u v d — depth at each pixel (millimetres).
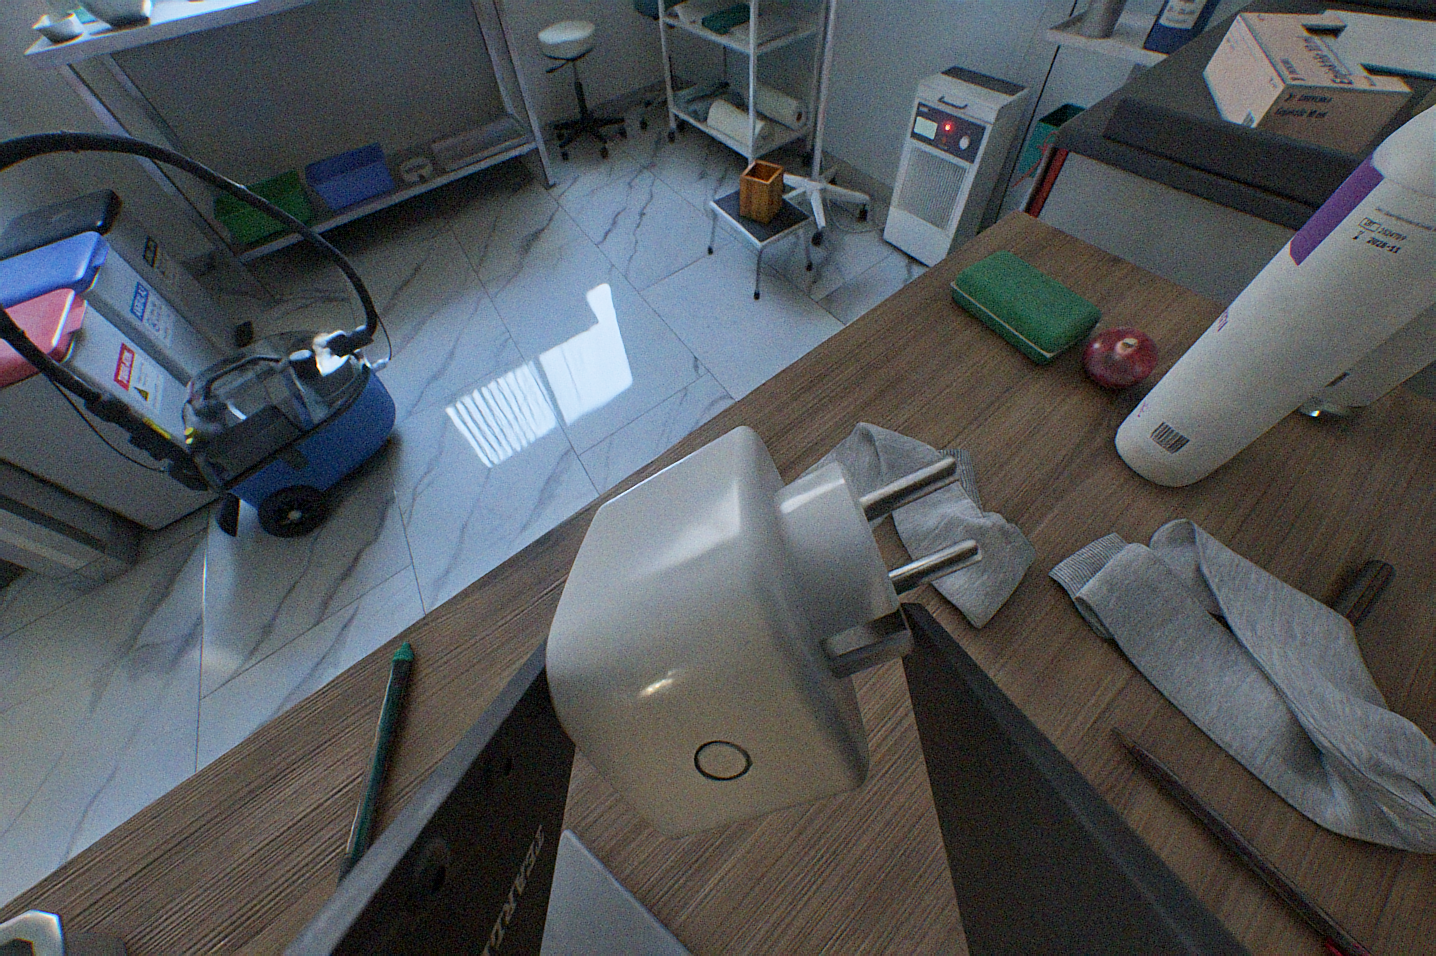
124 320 1437
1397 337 296
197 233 2328
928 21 1778
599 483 1486
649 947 211
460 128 2739
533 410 1689
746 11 2286
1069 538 313
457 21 2469
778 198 1862
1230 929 207
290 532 1417
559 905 222
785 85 2513
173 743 1149
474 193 2701
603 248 2262
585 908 220
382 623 1280
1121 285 451
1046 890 52
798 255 2102
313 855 248
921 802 240
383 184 2265
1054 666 271
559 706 75
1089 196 569
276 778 270
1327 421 348
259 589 1368
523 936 70
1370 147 467
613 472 1506
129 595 1391
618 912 219
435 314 2066
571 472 1519
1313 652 252
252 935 232
